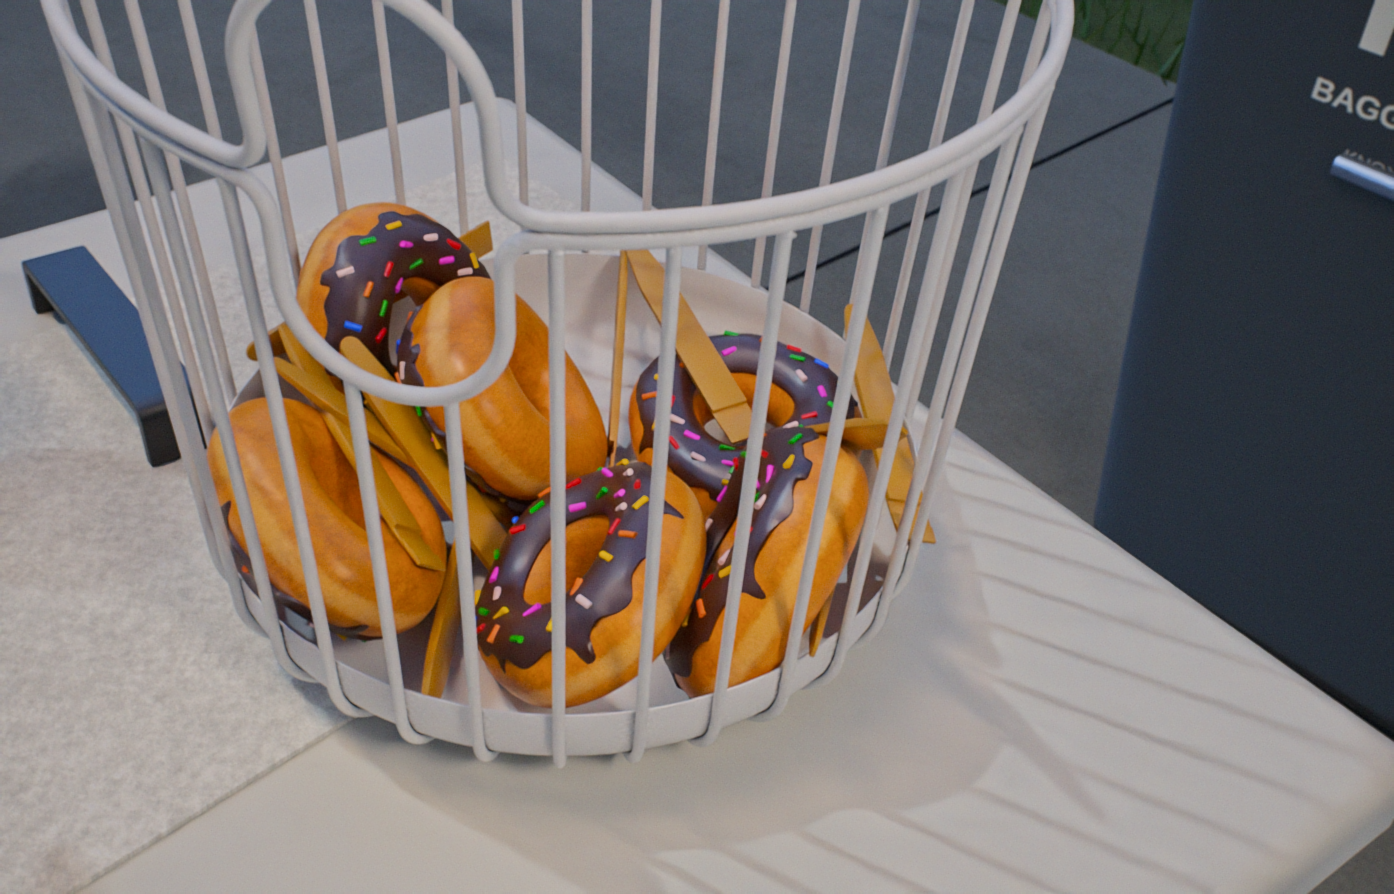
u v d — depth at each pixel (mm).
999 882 546
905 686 609
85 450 681
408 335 614
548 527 585
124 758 563
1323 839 575
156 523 651
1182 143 1409
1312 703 615
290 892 529
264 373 446
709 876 541
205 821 548
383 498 578
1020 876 548
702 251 717
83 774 558
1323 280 1367
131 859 537
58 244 797
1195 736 599
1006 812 568
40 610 613
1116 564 666
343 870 536
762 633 534
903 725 594
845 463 548
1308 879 578
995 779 578
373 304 623
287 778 563
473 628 491
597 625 522
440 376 592
